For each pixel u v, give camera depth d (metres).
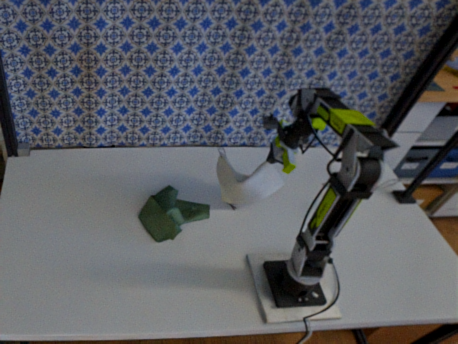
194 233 1.129
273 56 1.108
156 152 1.374
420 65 1.095
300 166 1.304
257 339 1.658
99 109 1.278
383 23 1.008
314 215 0.830
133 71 1.171
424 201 1.923
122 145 1.532
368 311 0.930
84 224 1.169
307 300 0.928
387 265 1.019
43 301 1.004
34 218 1.192
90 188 1.267
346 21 1.006
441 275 0.986
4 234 1.156
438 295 0.946
